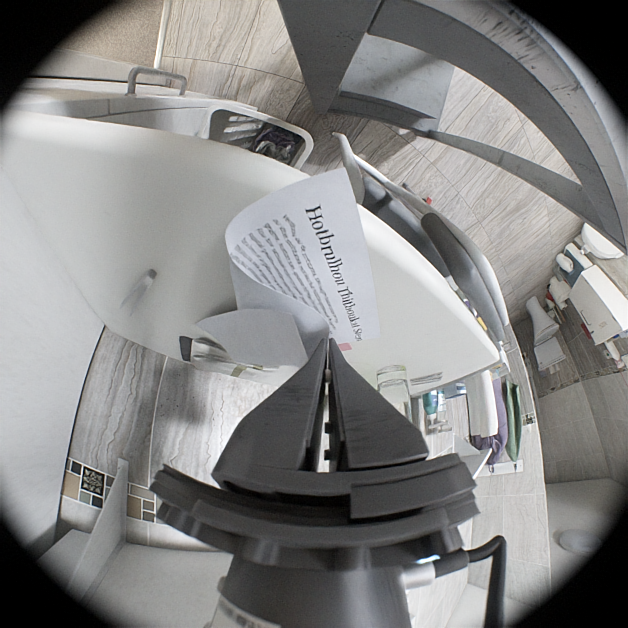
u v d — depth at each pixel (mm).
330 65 52
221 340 161
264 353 127
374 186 255
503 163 161
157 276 115
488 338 210
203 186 65
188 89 268
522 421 513
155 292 131
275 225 85
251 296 96
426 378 309
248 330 123
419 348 203
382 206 280
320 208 78
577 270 468
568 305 735
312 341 121
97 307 158
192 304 146
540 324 1007
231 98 358
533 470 299
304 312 104
